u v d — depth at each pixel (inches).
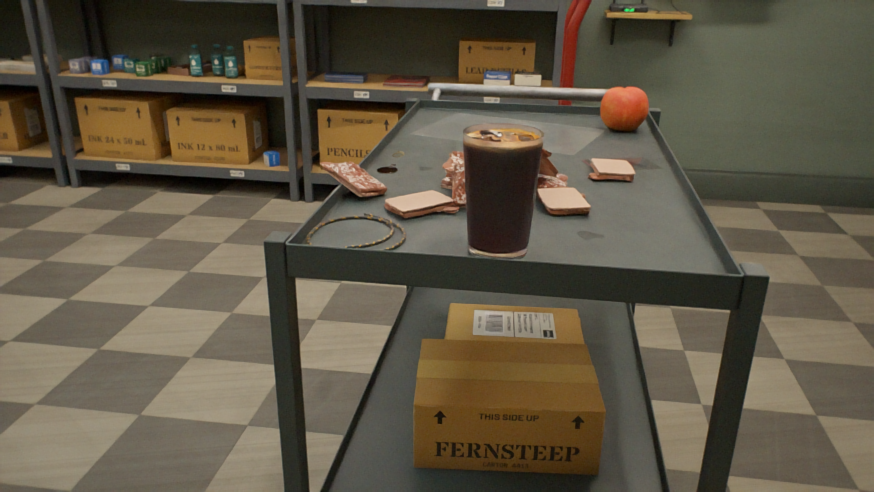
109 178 156.86
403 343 52.33
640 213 35.35
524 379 40.49
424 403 38.24
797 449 74.39
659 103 144.67
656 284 27.51
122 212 137.14
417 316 56.22
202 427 76.23
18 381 83.81
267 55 138.39
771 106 141.89
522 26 142.86
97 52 155.23
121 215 135.59
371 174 40.80
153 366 87.15
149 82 139.33
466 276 28.53
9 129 149.88
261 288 107.51
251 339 93.46
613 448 41.62
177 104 152.68
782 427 77.80
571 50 64.17
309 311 100.88
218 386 83.36
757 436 76.28
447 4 126.04
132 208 139.25
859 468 71.85
